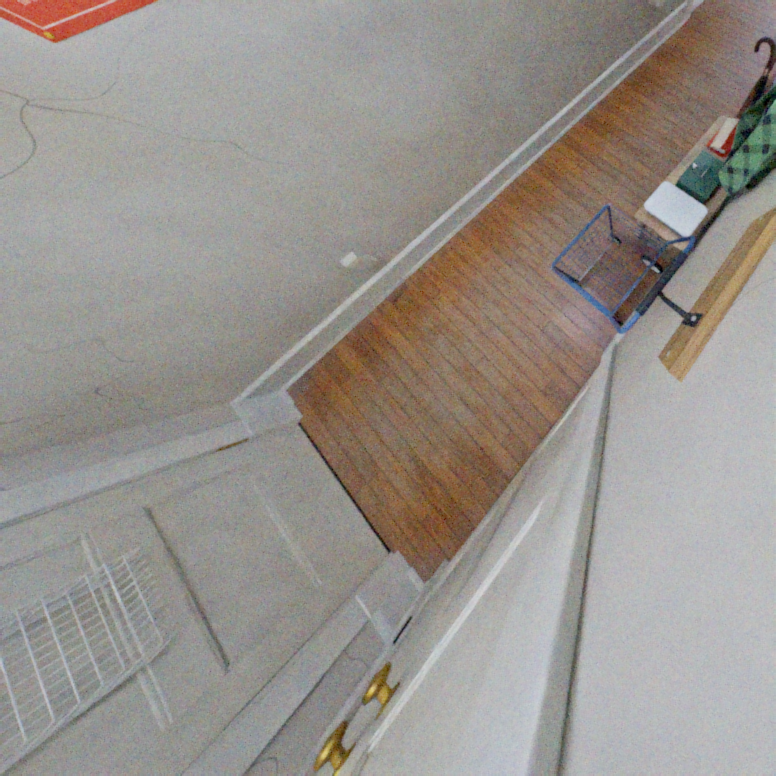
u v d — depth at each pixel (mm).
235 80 700
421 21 930
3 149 532
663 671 105
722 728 80
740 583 103
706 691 89
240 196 844
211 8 612
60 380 785
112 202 668
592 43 1674
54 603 684
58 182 597
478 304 1580
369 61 887
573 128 2015
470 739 154
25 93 517
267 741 717
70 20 508
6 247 596
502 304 1580
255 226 920
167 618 726
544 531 291
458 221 1695
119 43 557
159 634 703
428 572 1190
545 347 1502
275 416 1307
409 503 1270
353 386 1434
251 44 685
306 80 801
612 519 218
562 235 1727
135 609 748
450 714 259
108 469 885
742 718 78
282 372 1357
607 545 199
